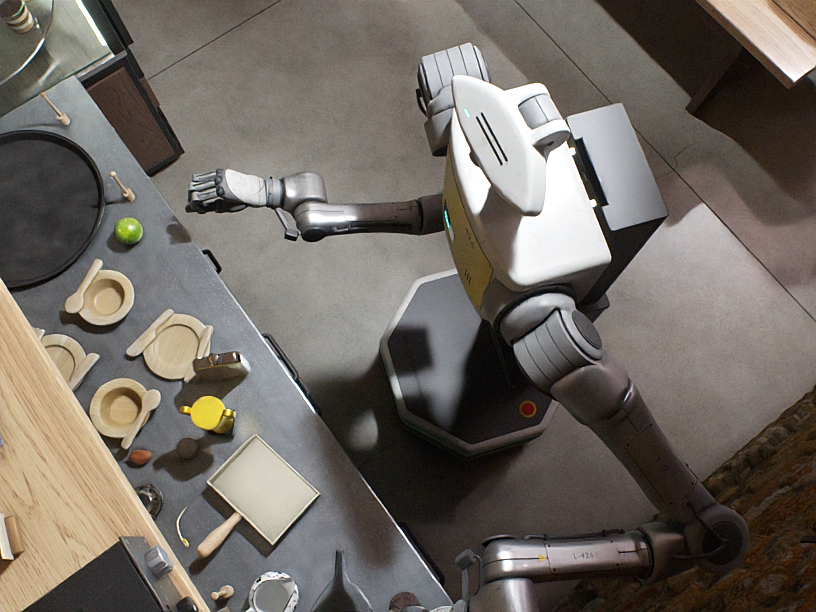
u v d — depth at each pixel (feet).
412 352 7.147
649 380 7.951
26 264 5.121
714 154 8.729
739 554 3.796
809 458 6.133
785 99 8.948
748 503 6.089
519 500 7.583
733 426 7.819
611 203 3.746
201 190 4.851
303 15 9.227
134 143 7.766
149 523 3.404
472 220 3.629
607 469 7.680
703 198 8.566
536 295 3.588
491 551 3.662
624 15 9.270
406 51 9.092
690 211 8.518
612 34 9.189
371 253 8.336
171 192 8.527
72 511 3.408
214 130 8.760
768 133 8.814
